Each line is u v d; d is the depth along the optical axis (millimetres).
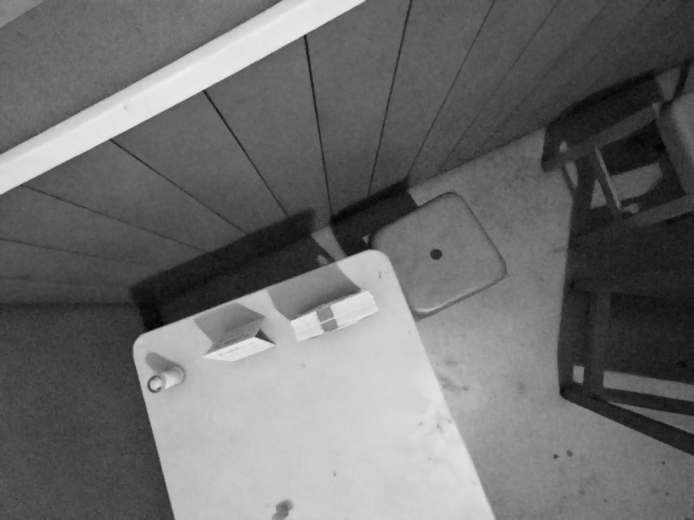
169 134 486
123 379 1123
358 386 630
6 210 509
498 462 1215
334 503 620
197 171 606
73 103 393
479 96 788
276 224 1087
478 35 564
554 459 1187
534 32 624
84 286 940
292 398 649
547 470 1188
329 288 655
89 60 353
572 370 1200
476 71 673
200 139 524
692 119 809
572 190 1250
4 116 376
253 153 622
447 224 885
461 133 976
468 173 1317
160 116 447
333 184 946
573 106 1176
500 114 959
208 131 513
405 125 772
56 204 541
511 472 1206
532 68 763
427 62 575
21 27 301
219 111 483
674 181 1197
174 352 699
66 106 393
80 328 1041
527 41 644
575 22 649
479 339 1259
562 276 1231
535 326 1232
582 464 1172
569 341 1210
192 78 400
